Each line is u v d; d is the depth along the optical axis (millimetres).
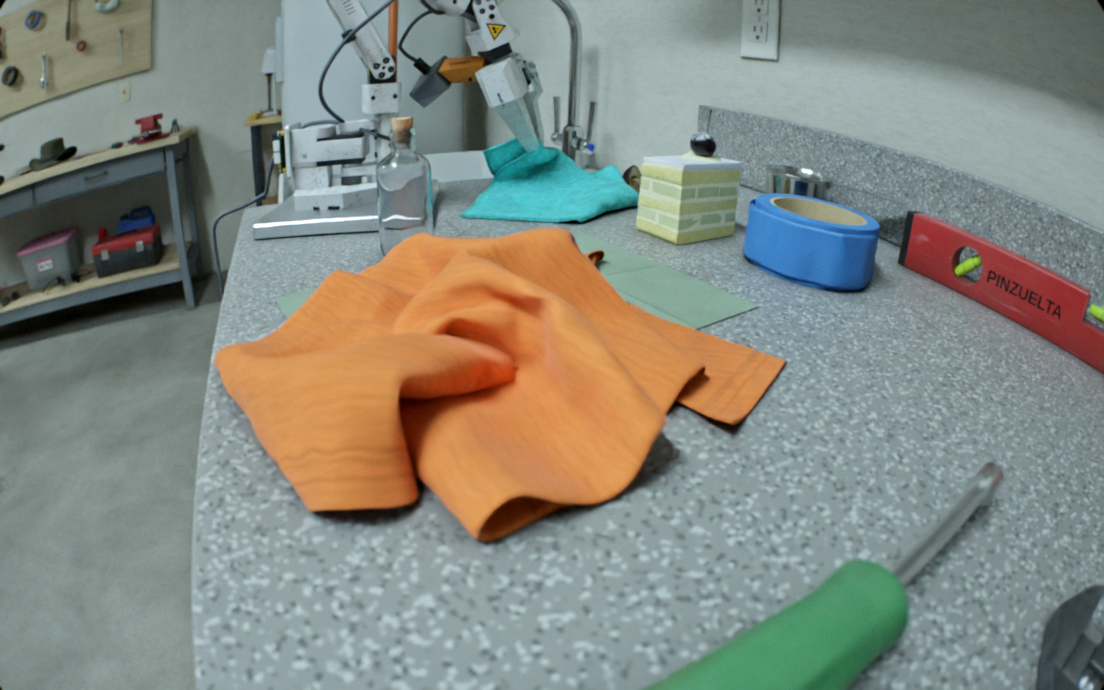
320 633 136
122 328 2349
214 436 212
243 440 211
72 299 2196
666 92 865
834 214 438
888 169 516
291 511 179
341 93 1196
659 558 170
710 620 147
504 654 137
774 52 635
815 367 283
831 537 174
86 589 1004
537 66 1256
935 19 416
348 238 458
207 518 170
